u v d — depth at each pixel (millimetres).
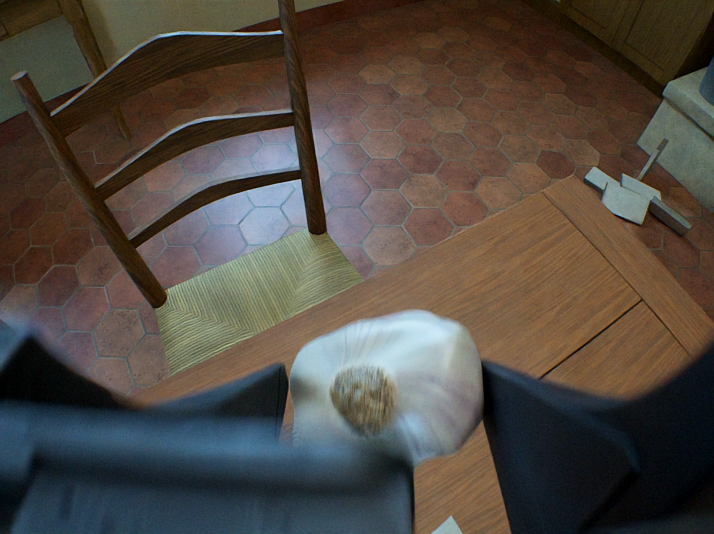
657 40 1768
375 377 130
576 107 1861
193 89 1876
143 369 1195
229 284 831
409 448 132
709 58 1821
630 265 503
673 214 1417
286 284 835
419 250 1425
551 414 85
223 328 784
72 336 1240
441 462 386
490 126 1761
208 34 544
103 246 1418
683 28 1623
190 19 1800
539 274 494
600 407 67
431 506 365
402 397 126
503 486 118
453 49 2074
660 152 1527
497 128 1756
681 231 1449
